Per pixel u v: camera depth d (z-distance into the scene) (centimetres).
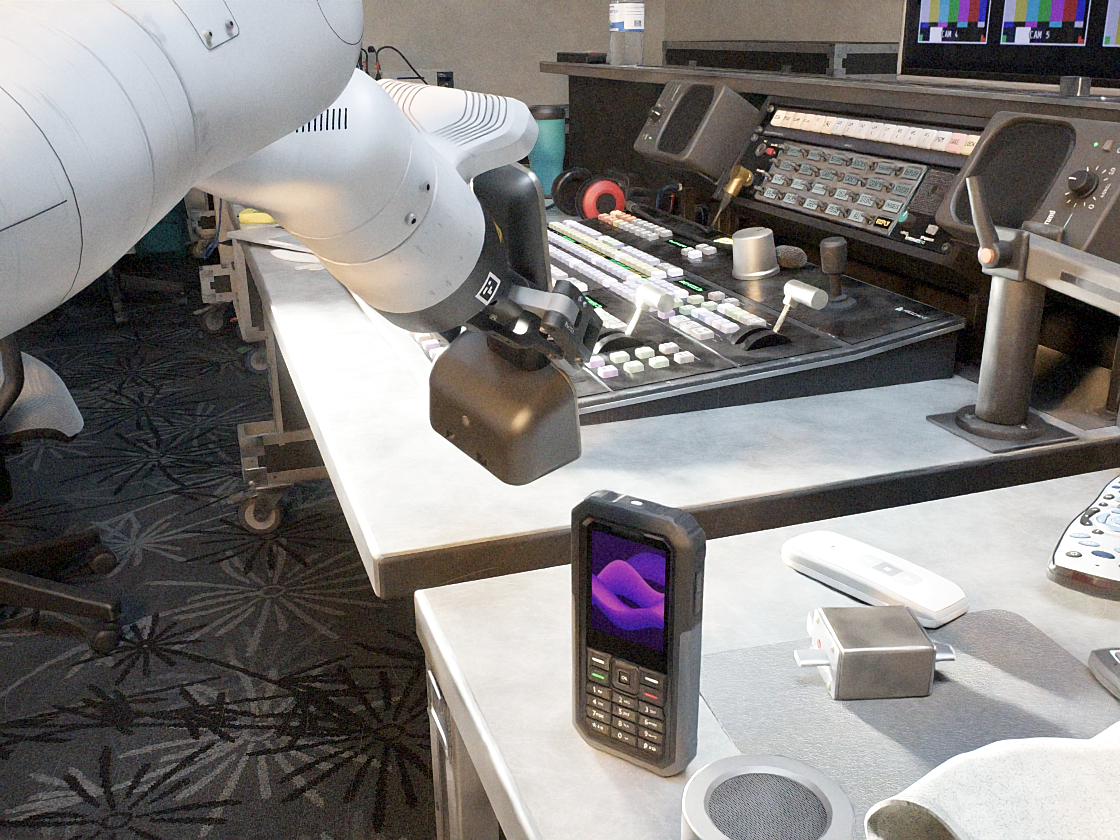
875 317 105.7
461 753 78.9
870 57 374.8
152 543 239.9
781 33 502.8
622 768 49.5
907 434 89.9
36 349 390.2
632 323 105.5
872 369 100.8
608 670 48.7
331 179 41.0
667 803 47.2
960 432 89.1
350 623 206.8
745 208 142.6
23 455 291.0
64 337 405.4
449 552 71.5
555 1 593.1
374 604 213.6
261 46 31.2
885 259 120.9
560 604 63.8
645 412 94.0
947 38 167.6
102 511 256.2
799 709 53.3
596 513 46.4
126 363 372.2
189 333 408.7
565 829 45.7
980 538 71.5
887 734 51.3
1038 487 79.3
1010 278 84.0
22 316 23.8
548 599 64.4
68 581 223.3
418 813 156.1
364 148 41.0
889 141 120.2
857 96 128.8
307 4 33.0
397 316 51.4
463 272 49.8
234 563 230.6
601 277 128.9
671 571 45.0
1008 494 78.1
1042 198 90.6
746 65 427.3
